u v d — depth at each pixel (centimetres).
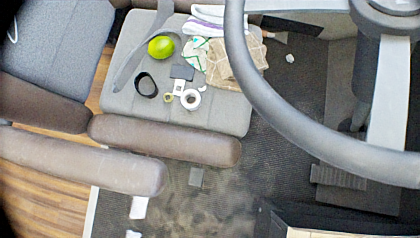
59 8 39.0
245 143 98.2
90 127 48.7
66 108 43.0
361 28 23.9
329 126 98.3
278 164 96.8
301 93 102.8
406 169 14.7
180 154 48.5
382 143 17.5
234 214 92.8
